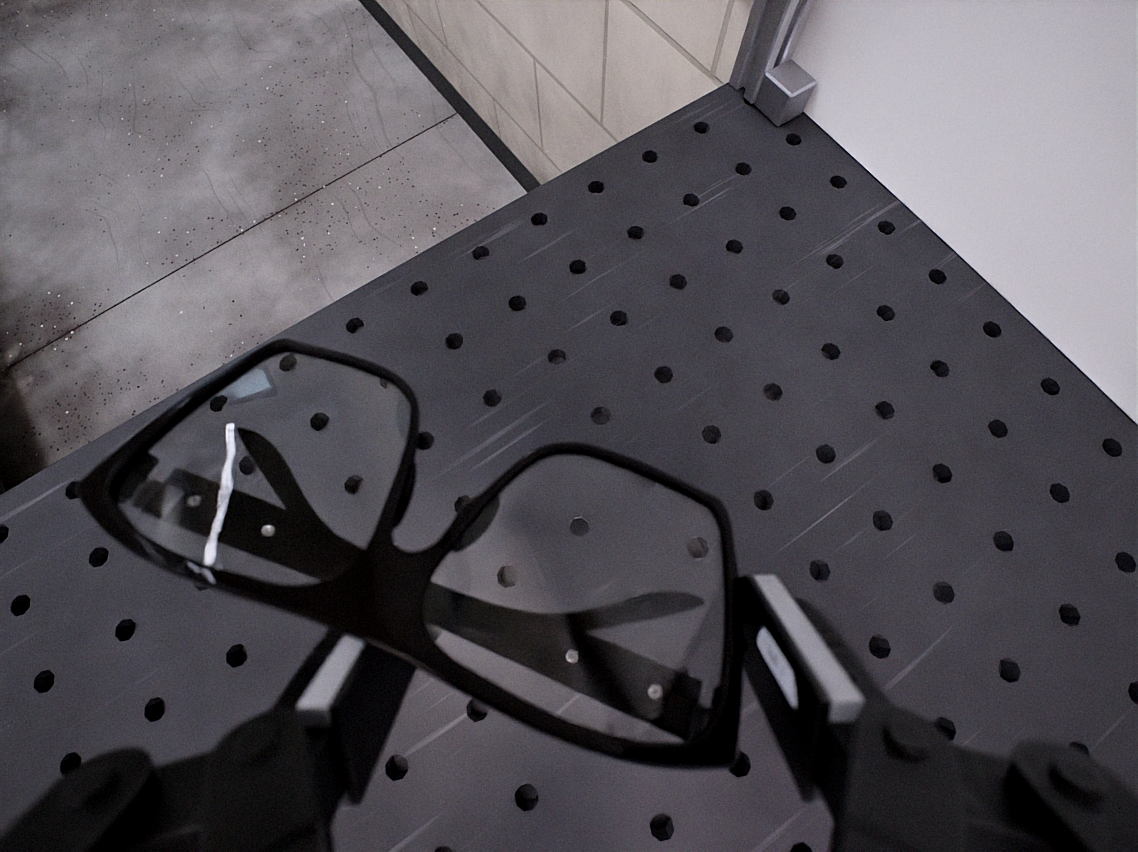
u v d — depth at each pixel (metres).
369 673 0.084
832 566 0.274
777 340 0.315
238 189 1.259
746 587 0.104
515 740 0.252
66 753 0.253
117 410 1.085
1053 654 0.258
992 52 0.254
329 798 0.072
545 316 0.323
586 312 0.323
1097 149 0.240
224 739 0.066
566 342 0.317
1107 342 0.283
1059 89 0.240
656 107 0.647
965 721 0.250
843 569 0.273
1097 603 0.265
